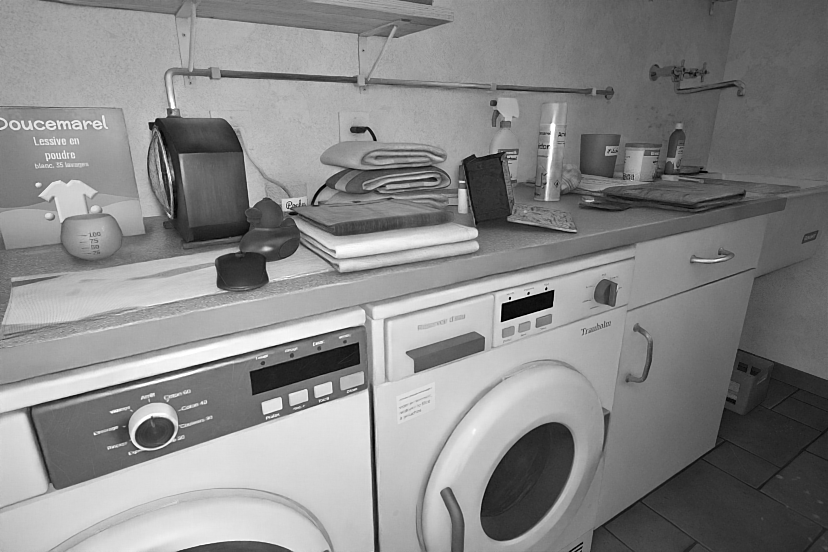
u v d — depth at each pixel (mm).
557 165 1145
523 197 1233
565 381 844
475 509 789
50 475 472
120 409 489
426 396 728
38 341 424
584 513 1109
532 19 1403
